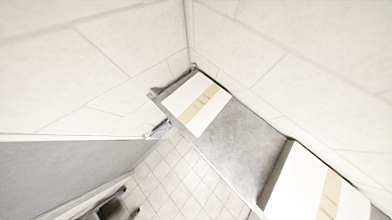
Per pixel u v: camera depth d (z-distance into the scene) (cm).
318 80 25.1
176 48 50.3
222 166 40.7
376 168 29.6
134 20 30.2
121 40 31.1
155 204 148.0
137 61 39.5
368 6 14.9
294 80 29.0
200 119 45.0
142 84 49.3
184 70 69.3
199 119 45.0
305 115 34.1
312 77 25.5
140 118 67.9
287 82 30.8
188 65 68.9
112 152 82.5
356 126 26.1
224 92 53.1
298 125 39.4
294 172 38.2
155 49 41.9
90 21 24.1
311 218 32.5
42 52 21.9
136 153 125.6
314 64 23.6
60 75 26.3
